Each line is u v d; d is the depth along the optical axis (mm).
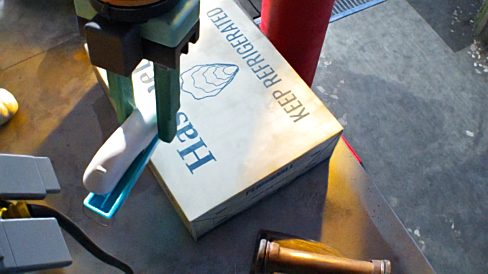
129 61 292
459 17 1943
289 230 535
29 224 228
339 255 494
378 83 1732
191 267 508
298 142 504
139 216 533
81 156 566
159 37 290
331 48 1801
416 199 1508
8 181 235
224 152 494
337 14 1896
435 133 1638
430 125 1654
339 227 540
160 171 479
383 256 524
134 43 289
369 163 1565
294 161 500
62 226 268
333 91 1701
